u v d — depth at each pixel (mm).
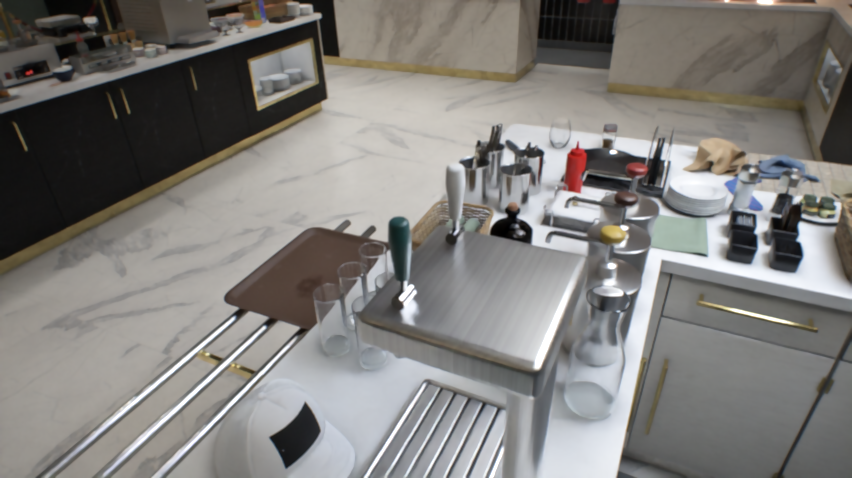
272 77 5012
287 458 866
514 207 1282
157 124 3732
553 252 706
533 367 536
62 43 3602
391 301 611
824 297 1313
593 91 5709
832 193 1726
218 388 2301
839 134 3578
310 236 1725
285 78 4933
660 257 1455
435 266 686
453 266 685
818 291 1313
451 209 703
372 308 618
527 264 684
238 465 947
